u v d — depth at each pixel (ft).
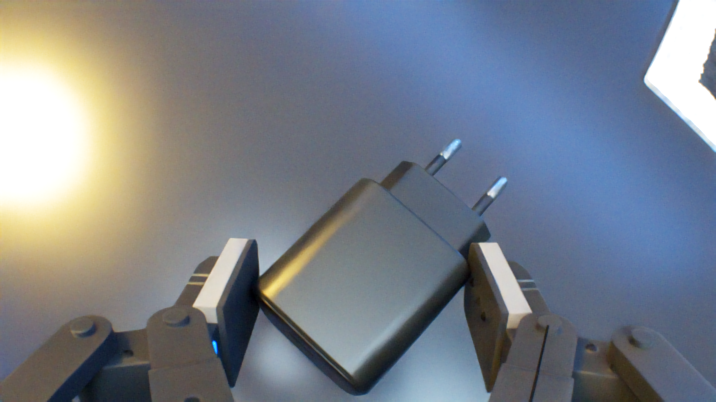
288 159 0.725
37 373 0.259
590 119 0.818
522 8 0.866
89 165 0.682
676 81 0.862
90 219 0.661
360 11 0.814
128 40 0.745
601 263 0.746
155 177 0.691
